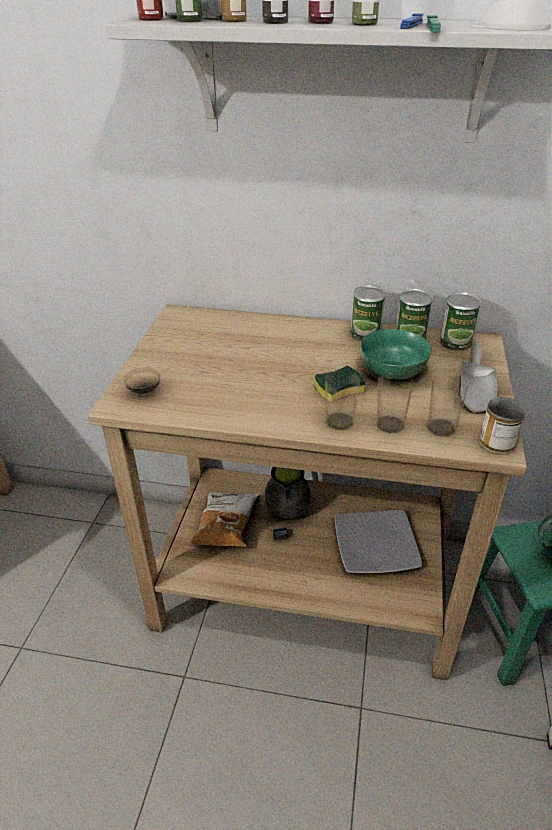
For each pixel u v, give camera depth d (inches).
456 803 52.78
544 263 53.72
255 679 61.64
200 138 52.55
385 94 47.99
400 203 52.83
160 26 40.95
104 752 56.10
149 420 47.25
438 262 55.37
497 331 58.41
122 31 41.53
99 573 71.97
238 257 58.59
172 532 67.60
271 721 58.33
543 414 63.07
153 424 47.02
